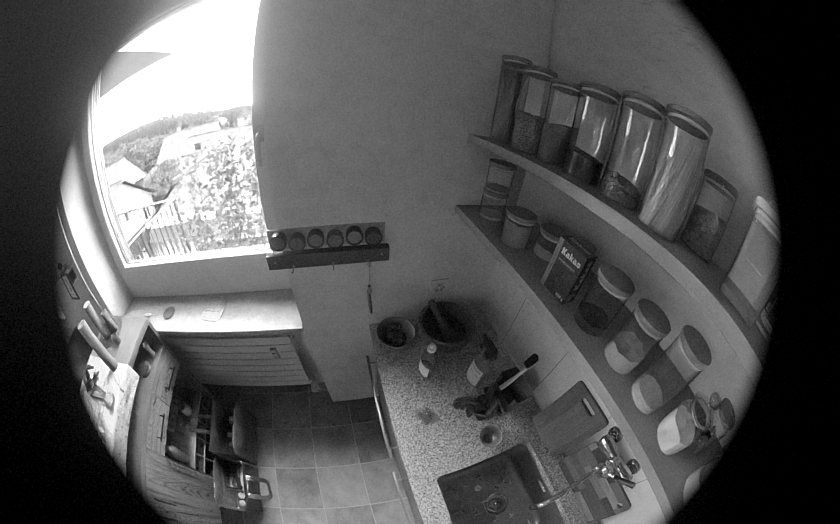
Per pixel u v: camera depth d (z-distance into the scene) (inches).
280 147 24.23
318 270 35.60
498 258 26.88
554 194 30.92
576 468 21.38
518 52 24.20
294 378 56.35
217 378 48.86
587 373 14.92
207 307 38.41
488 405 32.66
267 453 43.94
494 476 29.91
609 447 16.74
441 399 34.75
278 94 20.63
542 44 23.71
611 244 22.71
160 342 30.13
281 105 21.49
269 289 46.01
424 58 22.87
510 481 28.10
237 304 41.22
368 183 30.41
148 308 32.51
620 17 11.71
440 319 43.31
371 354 52.00
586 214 25.97
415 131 28.14
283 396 59.83
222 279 40.86
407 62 22.75
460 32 21.52
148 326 27.17
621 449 16.79
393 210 33.70
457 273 44.59
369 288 37.51
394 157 29.40
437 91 25.74
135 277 31.01
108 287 23.06
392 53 21.69
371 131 26.67
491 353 31.74
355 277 38.42
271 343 46.47
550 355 32.54
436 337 43.98
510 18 20.88
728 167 7.19
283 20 15.48
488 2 19.16
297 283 35.75
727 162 7.16
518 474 29.26
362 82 22.91
